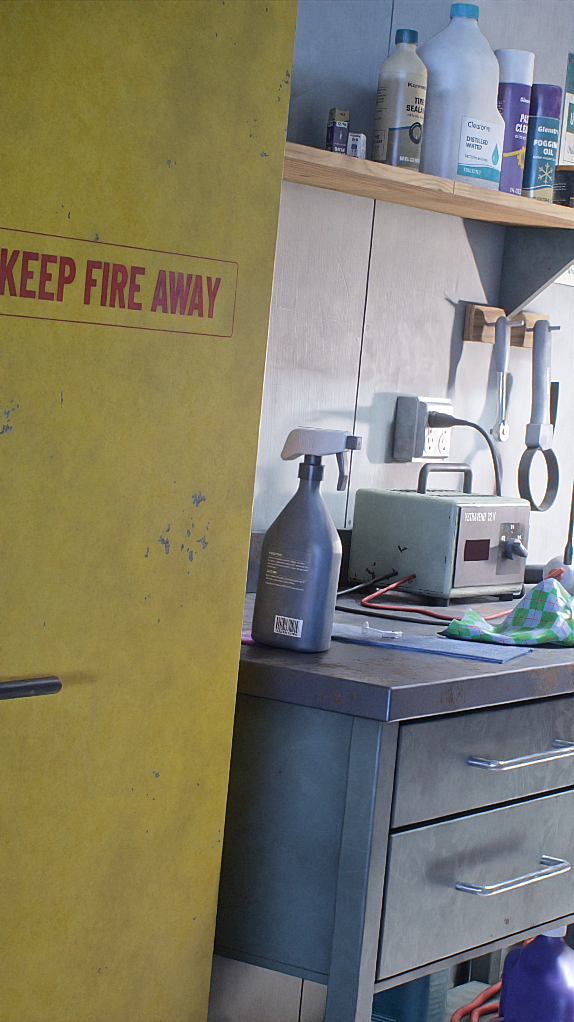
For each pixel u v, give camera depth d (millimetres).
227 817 2613
